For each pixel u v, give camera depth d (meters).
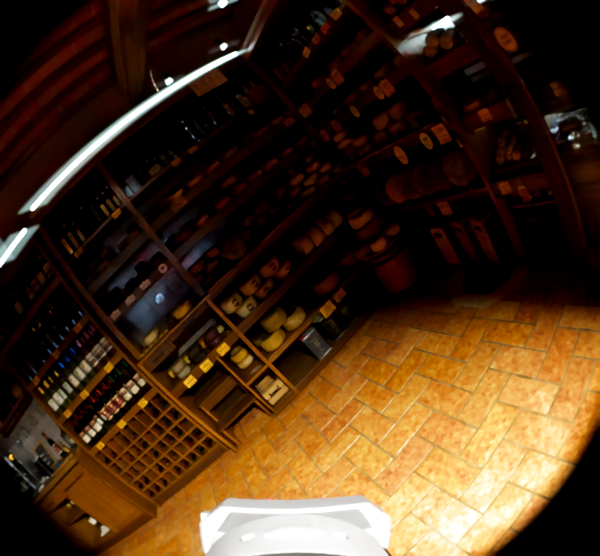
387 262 2.259
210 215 2.451
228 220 2.638
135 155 2.347
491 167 1.462
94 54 1.555
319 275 2.631
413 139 1.680
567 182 0.892
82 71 1.688
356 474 1.355
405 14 1.078
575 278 1.140
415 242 2.429
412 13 1.034
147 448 2.090
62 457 1.888
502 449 0.890
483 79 1.374
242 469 1.977
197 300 2.321
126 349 2.174
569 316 1.045
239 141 2.554
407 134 1.733
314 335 2.434
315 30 1.666
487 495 0.767
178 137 2.472
